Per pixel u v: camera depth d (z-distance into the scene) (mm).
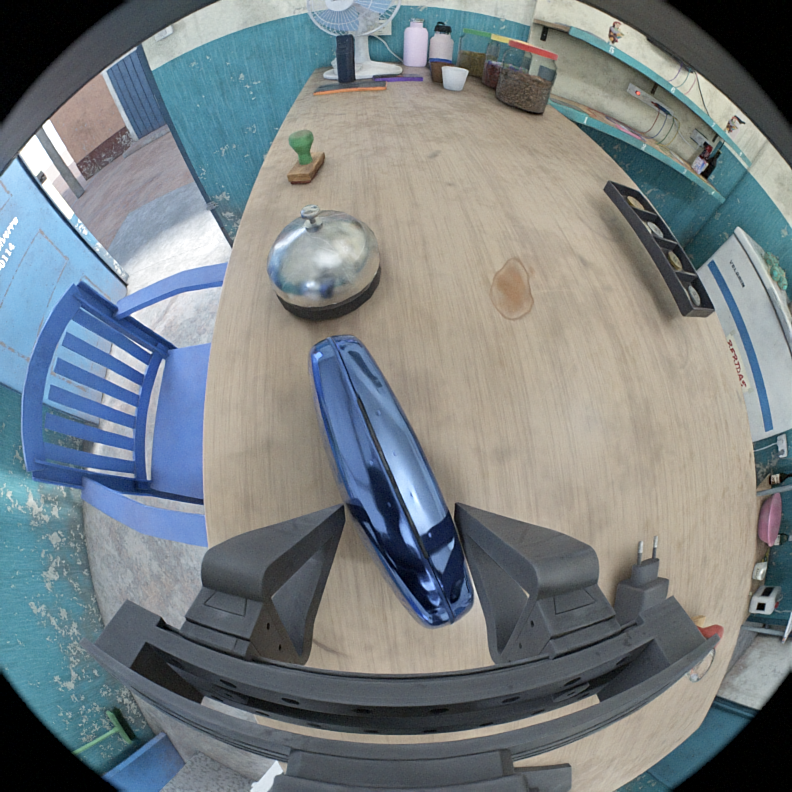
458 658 150
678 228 1146
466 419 199
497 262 238
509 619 80
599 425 198
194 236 1436
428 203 260
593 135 750
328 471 188
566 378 208
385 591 166
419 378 207
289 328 217
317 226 171
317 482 186
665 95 350
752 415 680
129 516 379
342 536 176
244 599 58
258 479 185
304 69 528
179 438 663
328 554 110
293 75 543
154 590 867
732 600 127
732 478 178
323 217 182
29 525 500
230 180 930
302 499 183
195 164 782
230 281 232
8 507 389
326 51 471
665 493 180
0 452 407
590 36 209
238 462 188
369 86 389
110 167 2365
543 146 326
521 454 192
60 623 422
